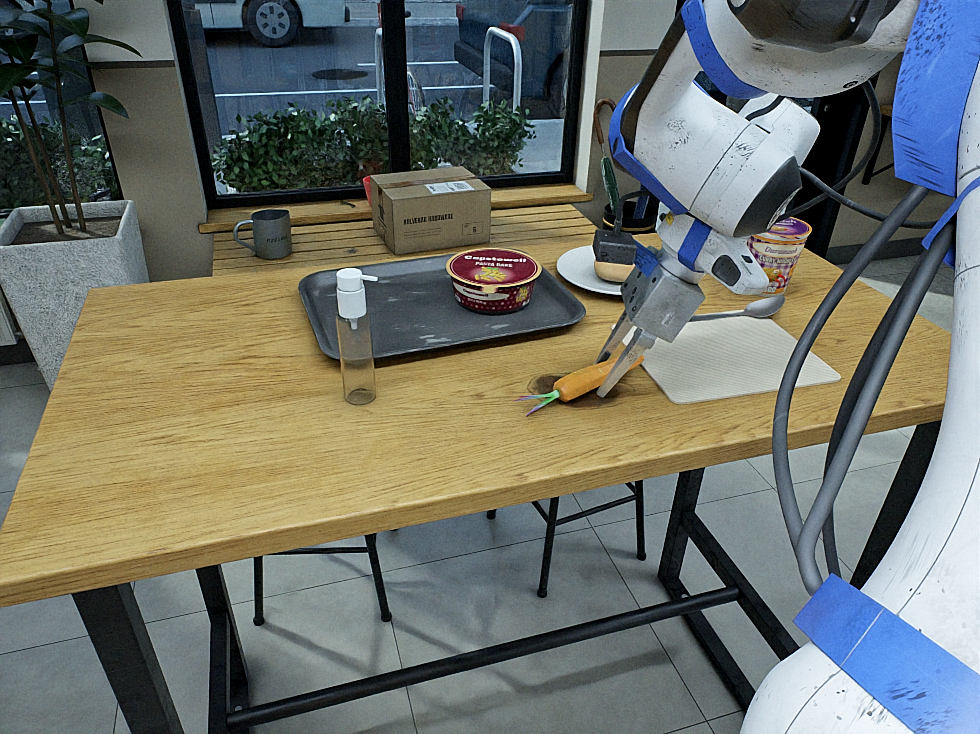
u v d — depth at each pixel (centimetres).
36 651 163.1
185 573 183.4
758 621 145.7
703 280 116.5
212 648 135.1
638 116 63.8
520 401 85.9
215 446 77.2
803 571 24.8
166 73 231.2
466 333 98.9
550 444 79.0
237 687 154.2
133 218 232.5
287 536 67.9
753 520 204.9
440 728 150.0
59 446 76.6
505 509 206.2
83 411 82.0
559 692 157.7
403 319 101.9
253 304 105.4
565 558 190.9
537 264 106.4
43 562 63.0
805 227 108.4
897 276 352.2
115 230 226.6
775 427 30.3
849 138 326.7
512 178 301.5
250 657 163.2
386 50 260.8
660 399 87.0
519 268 105.2
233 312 103.2
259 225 235.1
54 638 166.1
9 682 156.4
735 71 49.1
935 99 23.2
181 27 238.2
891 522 107.6
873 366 26.0
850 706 19.3
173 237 258.6
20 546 64.5
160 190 249.0
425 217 243.7
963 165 22.6
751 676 162.2
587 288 108.5
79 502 69.5
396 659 163.7
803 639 171.0
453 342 93.1
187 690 155.9
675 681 160.7
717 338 99.6
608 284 113.0
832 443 36.3
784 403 30.6
